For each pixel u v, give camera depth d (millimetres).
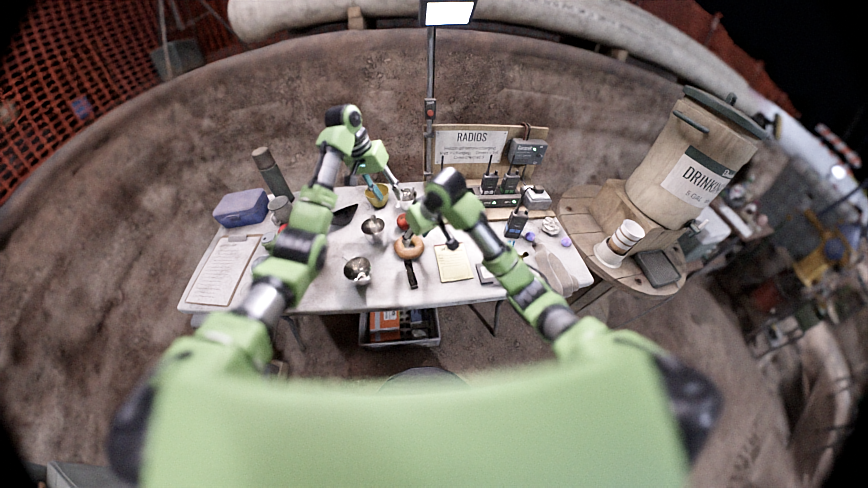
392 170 1448
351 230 790
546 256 671
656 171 589
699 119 399
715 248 1351
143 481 50
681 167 500
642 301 1346
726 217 907
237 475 56
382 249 735
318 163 398
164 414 64
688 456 79
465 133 805
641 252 750
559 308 337
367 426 78
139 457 58
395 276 667
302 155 1357
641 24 1036
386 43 973
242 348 186
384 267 688
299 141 1297
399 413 82
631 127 1427
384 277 664
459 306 1362
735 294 1257
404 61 1055
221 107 1035
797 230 918
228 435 67
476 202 402
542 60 1089
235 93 1009
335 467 66
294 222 374
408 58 1046
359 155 493
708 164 425
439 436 77
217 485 51
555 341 288
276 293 277
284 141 1303
